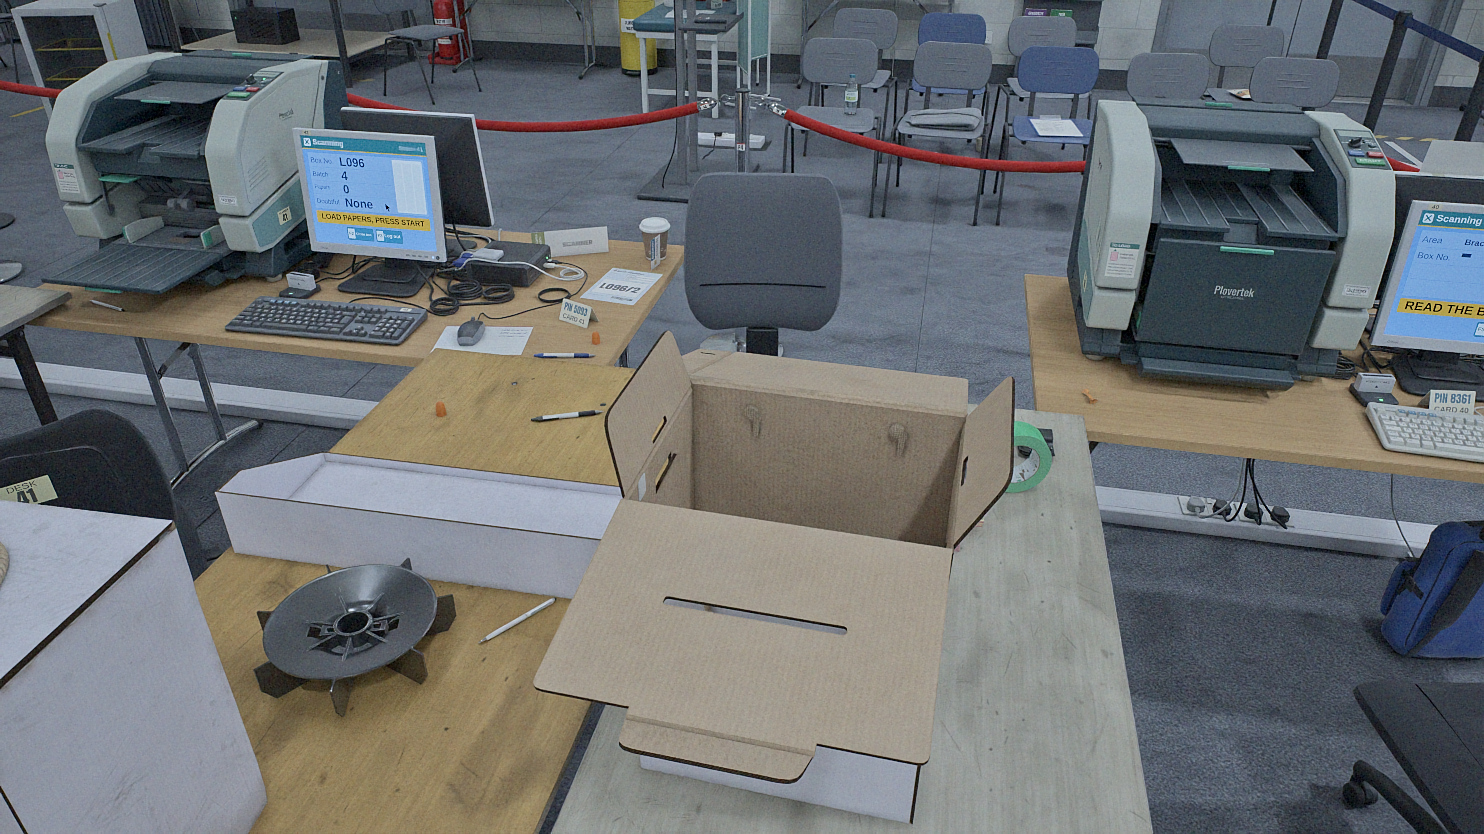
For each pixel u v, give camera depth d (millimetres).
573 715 1313
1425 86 7199
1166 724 2279
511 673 1377
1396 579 2492
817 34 7901
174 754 1016
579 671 854
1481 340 2099
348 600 1433
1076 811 1188
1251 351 2125
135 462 1744
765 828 1167
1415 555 2782
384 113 2598
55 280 2384
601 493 1738
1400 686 1793
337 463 1815
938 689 1354
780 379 1267
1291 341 2064
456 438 1897
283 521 1543
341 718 1306
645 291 2584
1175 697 2349
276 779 1223
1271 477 3139
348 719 1305
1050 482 1779
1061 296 2568
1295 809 2082
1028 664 1395
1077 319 2354
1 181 5648
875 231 4998
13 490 1627
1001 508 1711
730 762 766
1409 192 2177
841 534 972
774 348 2753
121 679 935
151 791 987
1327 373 2136
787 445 1247
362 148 2445
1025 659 1403
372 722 1301
